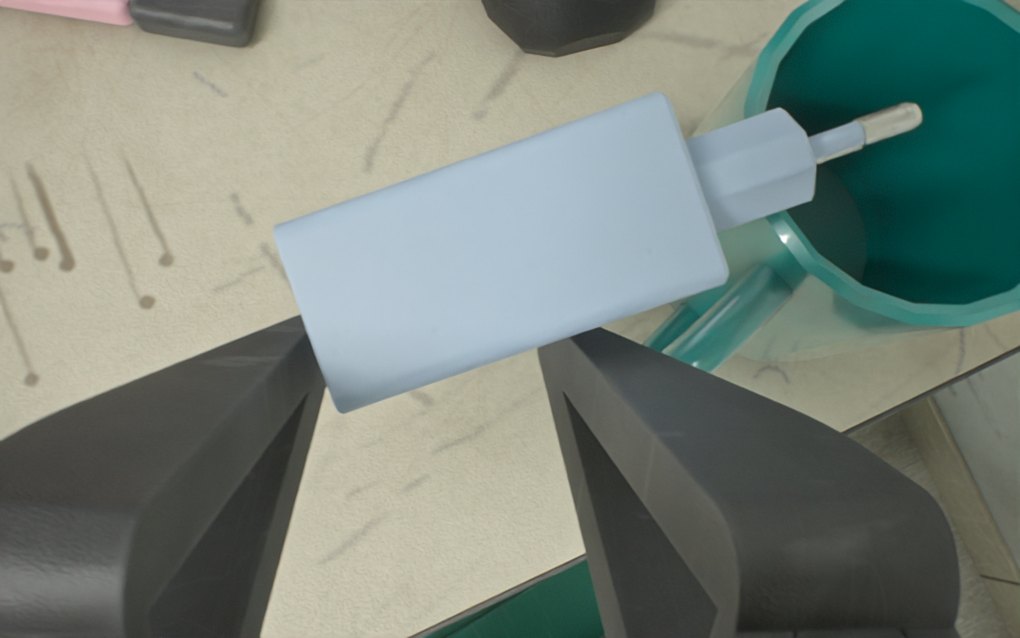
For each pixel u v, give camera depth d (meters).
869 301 0.176
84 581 0.069
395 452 0.256
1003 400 0.855
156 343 0.256
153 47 0.270
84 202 0.261
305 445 0.130
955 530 1.015
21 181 0.260
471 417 0.259
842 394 0.268
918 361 0.271
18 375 0.252
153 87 0.268
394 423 0.257
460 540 0.253
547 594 0.758
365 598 0.249
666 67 0.281
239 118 0.268
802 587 0.072
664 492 0.089
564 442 0.132
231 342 0.119
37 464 0.079
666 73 0.281
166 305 0.258
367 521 0.252
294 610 0.247
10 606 0.069
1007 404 0.851
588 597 0.760
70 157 0.263
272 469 0.120
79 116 0.265
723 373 0.266
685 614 0.107
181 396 0.098
